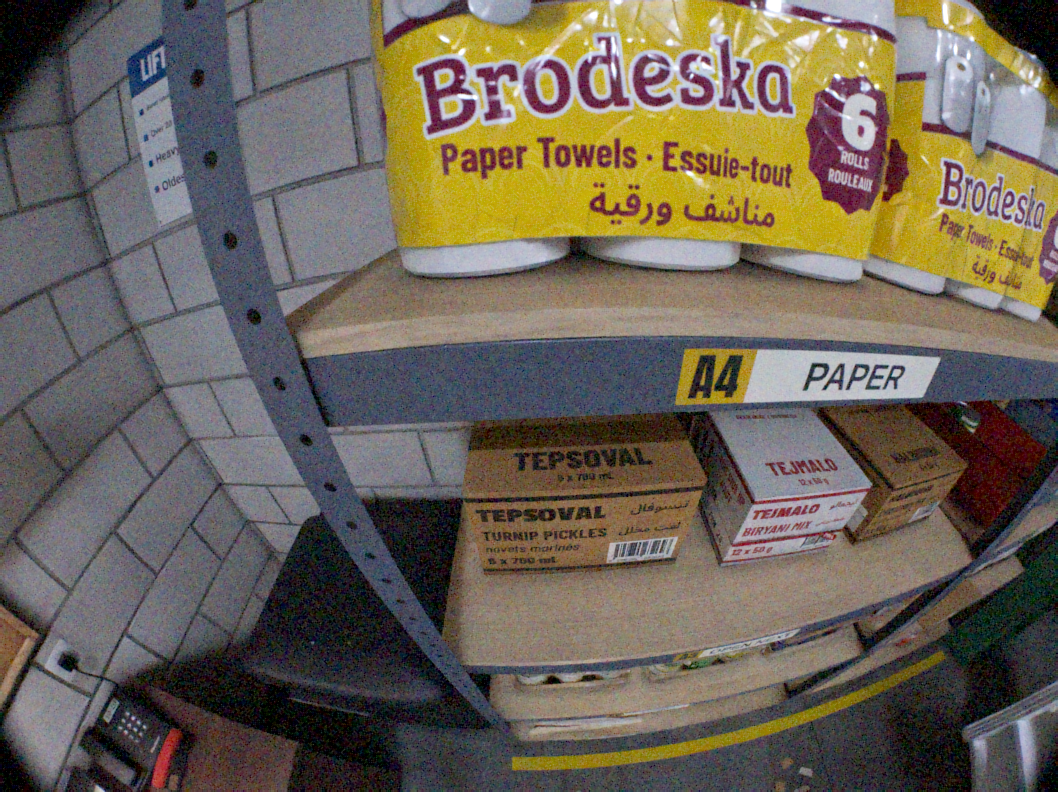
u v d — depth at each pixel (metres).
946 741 0.651
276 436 0.905
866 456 0.472
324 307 0.188
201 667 0.763
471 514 0.441
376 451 0.932
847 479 0.420
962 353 0.160
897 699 0.879
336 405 0.181
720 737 0.970
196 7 0.057
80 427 0.513
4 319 0.294
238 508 1.097
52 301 0.413
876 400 0.184
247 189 0.110
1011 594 0.713
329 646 0.568
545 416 0.188
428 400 0.181
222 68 0.077
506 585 0.510
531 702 0.704
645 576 0.509
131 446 0.675
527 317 0.156
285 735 0.962
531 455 0.464
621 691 0.712
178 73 0.072
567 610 0.474
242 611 1.025
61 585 0.401
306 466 0.201
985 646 0.769
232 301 0.138
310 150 0.505
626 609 0.469
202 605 0.843
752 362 0.169
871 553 0.476
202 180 0.103
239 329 0.147
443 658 0.396
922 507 0.468
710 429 0.561
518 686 0.703
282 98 0.437
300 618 0.609
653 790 0.855
